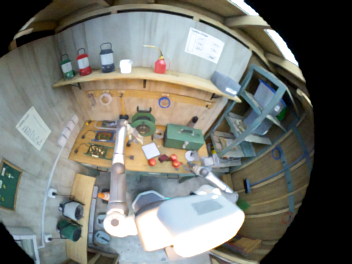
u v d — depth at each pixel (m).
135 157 0.938
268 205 0.470
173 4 0.214
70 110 0.840
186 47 0.474
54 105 0.599
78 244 0.469
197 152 1.012
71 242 0.456
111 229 0.248
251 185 0.998
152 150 0.975
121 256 0.760
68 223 0.521
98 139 1.029
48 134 0.576
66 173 0.818
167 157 0.904
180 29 0.363
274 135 0.672
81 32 0.337
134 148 0.995
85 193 0.869
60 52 0.423
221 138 1.087
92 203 1.233
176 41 0.449
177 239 0.090
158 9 0.252
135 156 0.944
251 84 0.584
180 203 0.166
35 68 0.270
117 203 0.354
